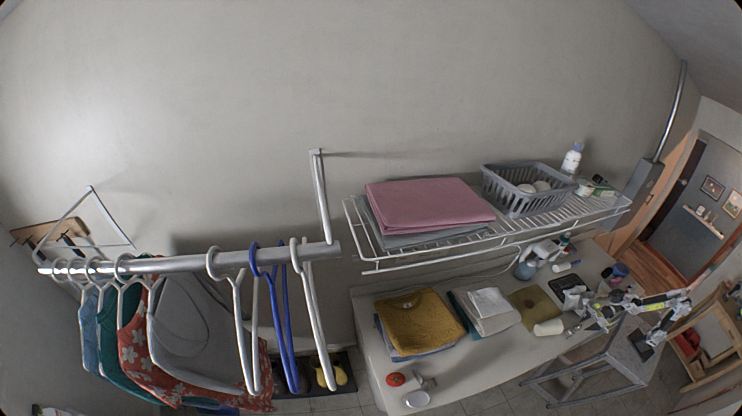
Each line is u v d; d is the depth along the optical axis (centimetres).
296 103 46.7
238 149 50.2
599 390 90.8
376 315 91.4
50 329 41.2
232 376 47.4
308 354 146.6
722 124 56.6
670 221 184.9
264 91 43.1
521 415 93.3
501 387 117.0
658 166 87.3
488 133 61.8
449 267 105.3
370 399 117.5
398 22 38.2
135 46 26.7
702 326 70.3
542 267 112.4
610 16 35.4
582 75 52.3
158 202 52.8
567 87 55.0
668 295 48.9
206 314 47.3
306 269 43.4
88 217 47.5
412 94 50.6
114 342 27.6
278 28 34.7
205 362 39.3
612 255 207.9
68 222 43.8
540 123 62.7
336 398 117.4
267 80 41.7
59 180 36.8
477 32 41.5
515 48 45.1
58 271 23.4
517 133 63.7
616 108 63.8
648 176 89.9
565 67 50.0
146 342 32.2
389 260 90.6
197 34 30.5
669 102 66.7
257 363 33.4
